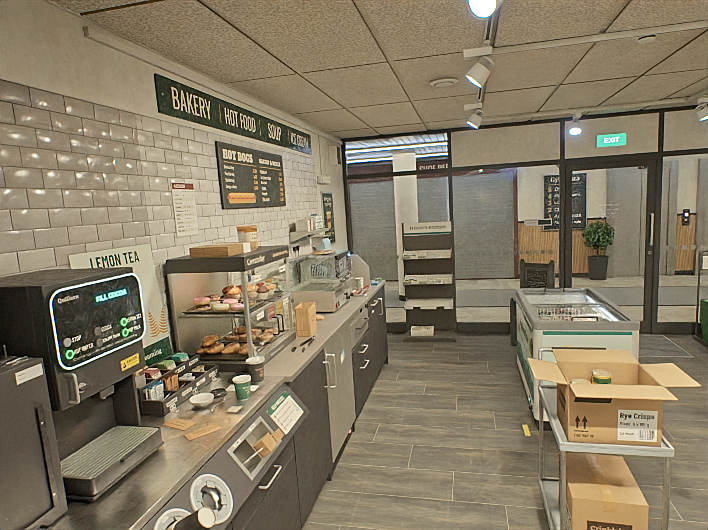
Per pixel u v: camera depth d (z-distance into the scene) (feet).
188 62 8.672
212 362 7.987
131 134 7.362
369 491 9.460
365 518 8.656
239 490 5.381
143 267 7.485
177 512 4.589
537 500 8.868
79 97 6.427
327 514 8.833
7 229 5.339
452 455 10.597
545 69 10.728
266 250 8.439
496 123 18.294
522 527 8.174
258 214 11.786
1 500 3.757
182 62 8.651
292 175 14.172
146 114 7.775
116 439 5.569
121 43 7.128
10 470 3.837
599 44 9.119
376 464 10.421
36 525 4.024
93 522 4.206
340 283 13.349
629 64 10.738
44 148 5.839
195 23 6.915
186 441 5.601
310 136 15.850
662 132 17.219
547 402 7.581
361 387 12.600
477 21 7.530
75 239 6.256
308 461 8.388
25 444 3.972
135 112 7.516
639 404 6.034
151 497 4.527
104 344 4.755
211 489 5.207
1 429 3.772
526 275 18.115
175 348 8.320
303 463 8.138
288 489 7.448
